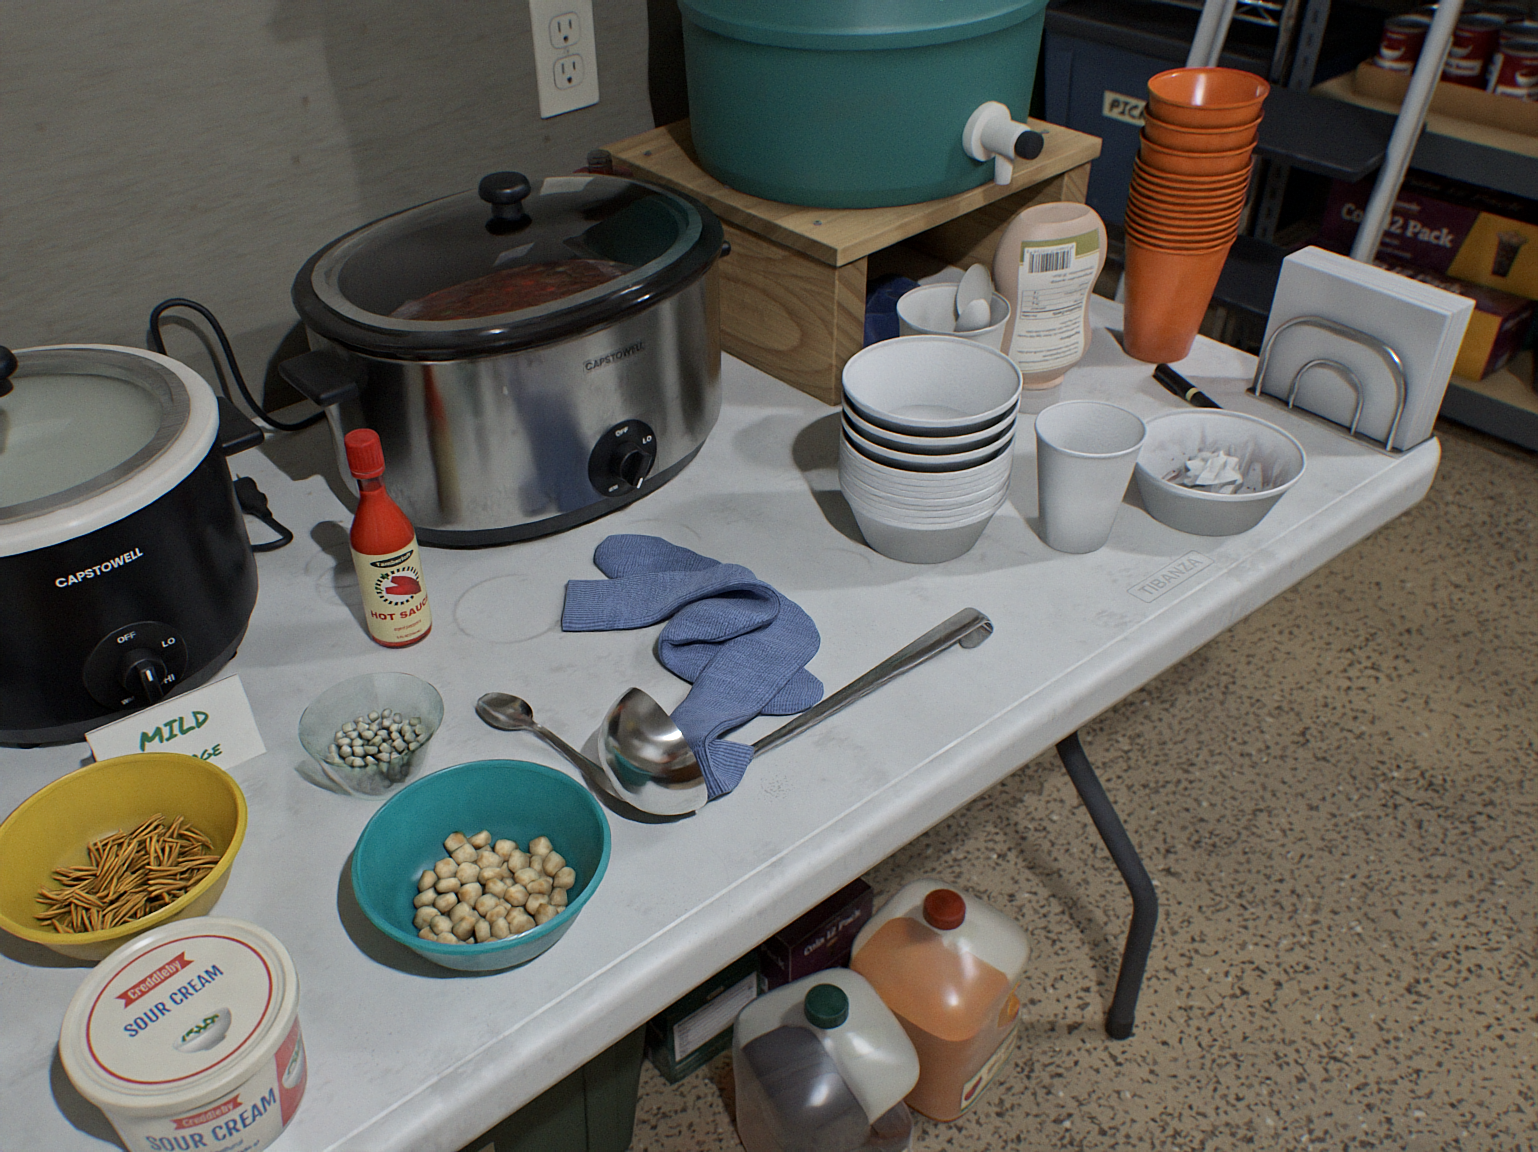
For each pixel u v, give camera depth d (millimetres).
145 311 1254
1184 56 2694
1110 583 1085
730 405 1324
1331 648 2143
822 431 1280
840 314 1256
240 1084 694
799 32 1173
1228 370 1329
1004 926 1501
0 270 1165
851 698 976
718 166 1313
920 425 1016
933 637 1007
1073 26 2855
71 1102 773
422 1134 755
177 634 965
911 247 1567
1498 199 2528
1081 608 1063
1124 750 1992
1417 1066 1590
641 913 854
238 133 1230
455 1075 773
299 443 1304
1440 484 2465
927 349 1114
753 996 1618
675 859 886
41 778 972
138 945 754
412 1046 789
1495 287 2530
